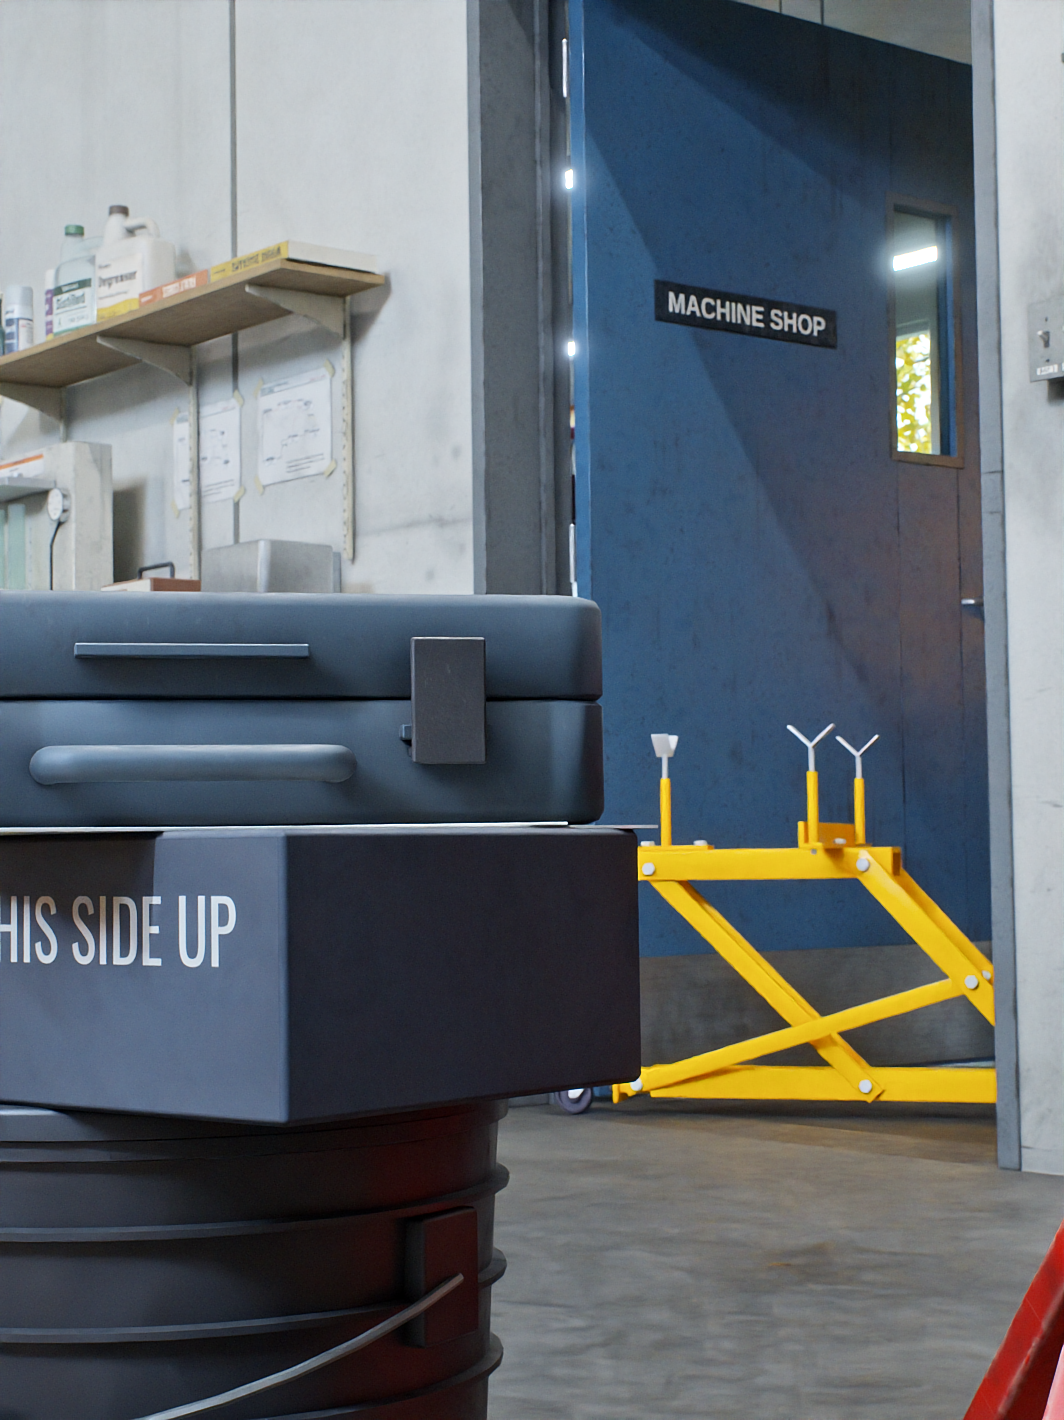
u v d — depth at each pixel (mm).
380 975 875
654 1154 3924
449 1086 901
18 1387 926
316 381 5185
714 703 4989
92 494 5568
